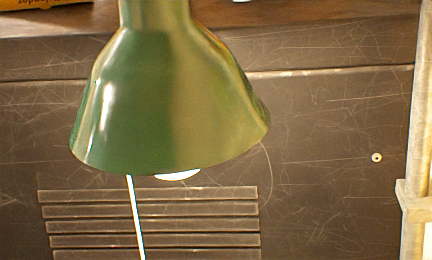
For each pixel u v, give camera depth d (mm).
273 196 630
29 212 677
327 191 619
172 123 363
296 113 580
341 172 606
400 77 551
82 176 645
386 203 618
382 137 582
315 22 536
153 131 363
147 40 372
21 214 680
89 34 567
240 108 386
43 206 671
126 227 669
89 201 661
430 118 472
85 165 638
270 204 635
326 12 557
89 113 388
